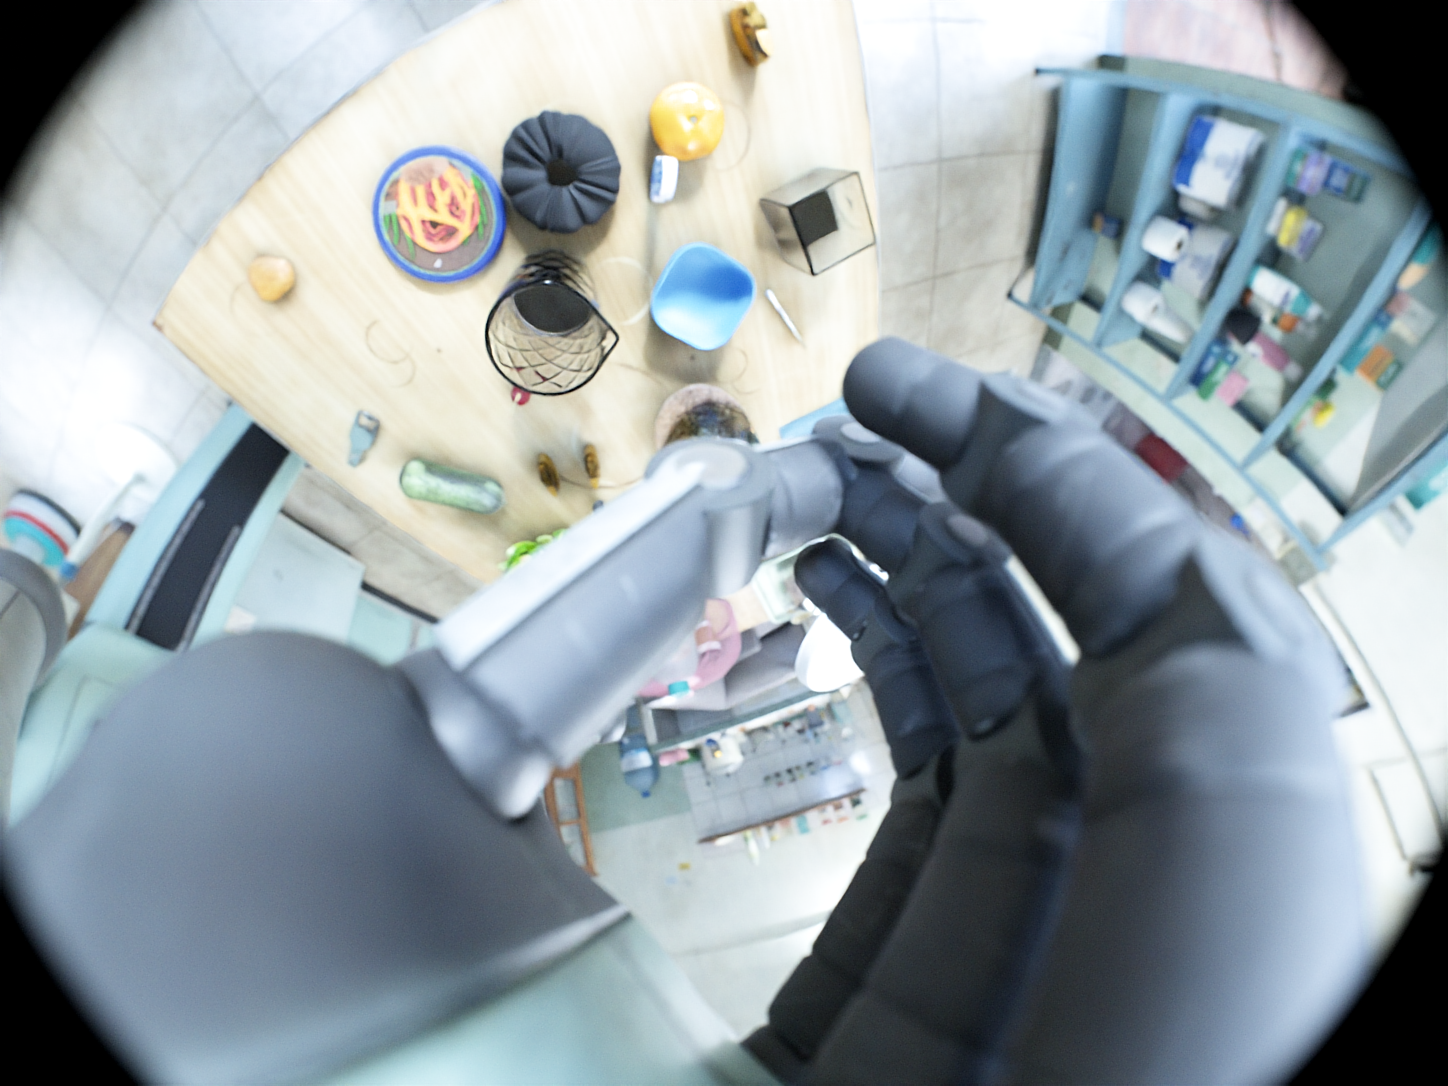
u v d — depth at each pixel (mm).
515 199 250
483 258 291
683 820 2530
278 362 283
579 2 151
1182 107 319
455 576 1688
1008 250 1067
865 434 71
